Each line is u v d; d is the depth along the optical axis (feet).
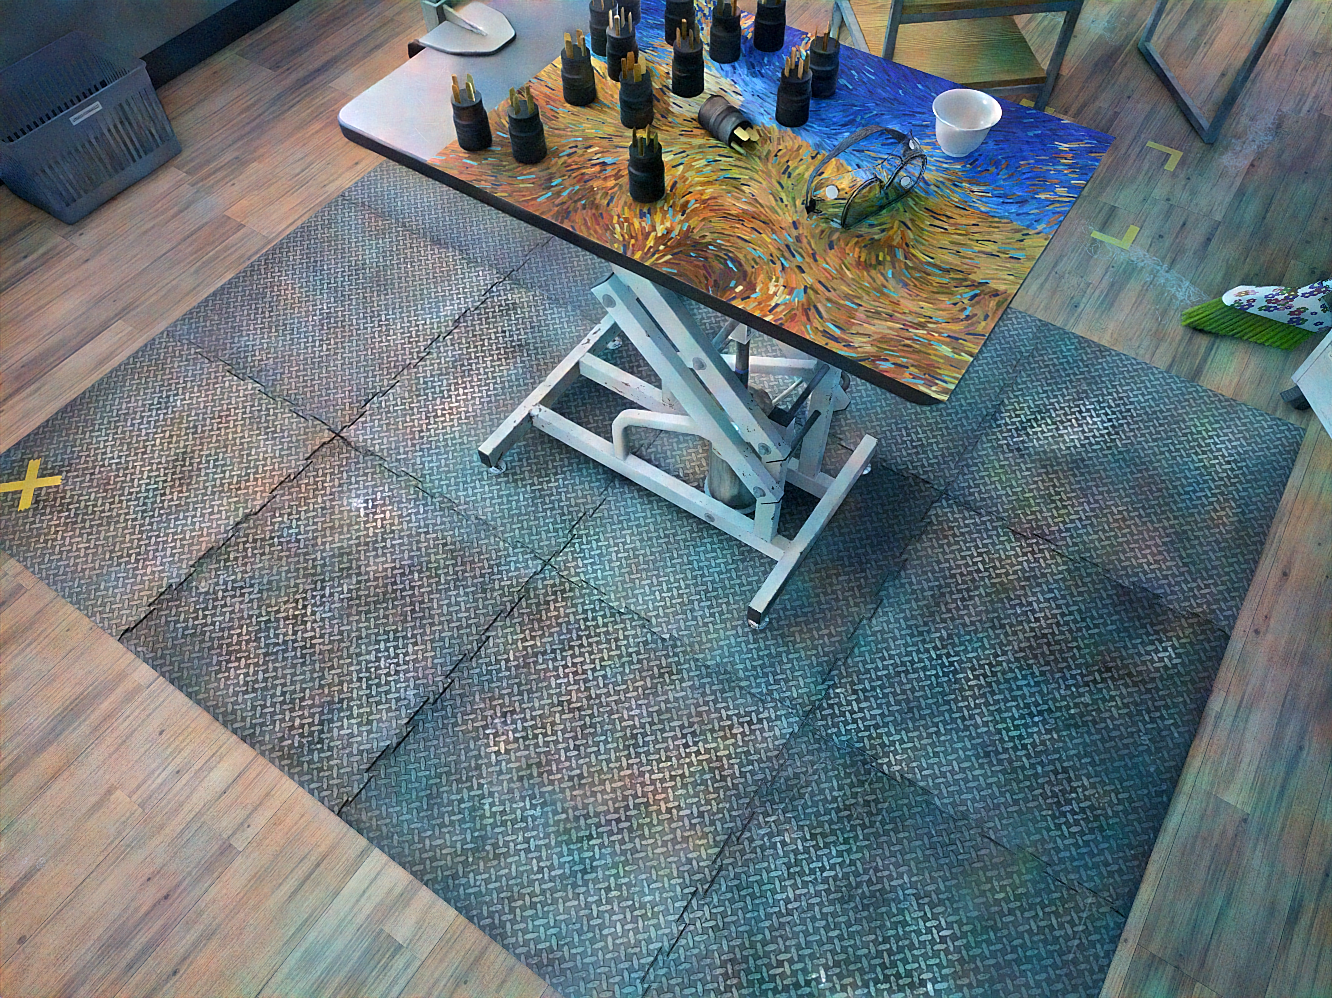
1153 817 5.243
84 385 7.201
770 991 4.792
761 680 5.735
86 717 5.706
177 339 7.412
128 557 6.297
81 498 6.572
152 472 6.688
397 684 5.759
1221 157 8.510
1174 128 8.758
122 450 6.803
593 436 6.453
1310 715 5.590
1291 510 6.394
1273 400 6.931
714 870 5.124
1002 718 5.576
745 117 4.201
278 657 5.872
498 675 5.781
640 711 5.637
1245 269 7.701
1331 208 8.101
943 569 6.145
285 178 8.558
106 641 5.989
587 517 6.416
